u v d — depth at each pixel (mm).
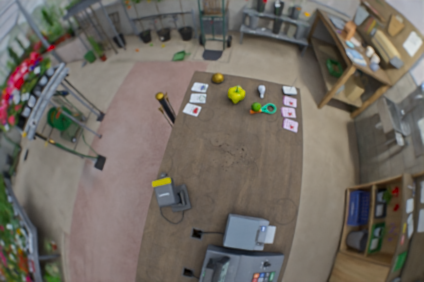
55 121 1388
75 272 1011
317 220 1305
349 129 1687
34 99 849
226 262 429
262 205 625
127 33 2835
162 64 2265
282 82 2010
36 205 1366
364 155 1412
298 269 1107
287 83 2002
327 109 1819
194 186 672
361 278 539
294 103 813
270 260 477
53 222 1295
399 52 663
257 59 2209
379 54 1026
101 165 1649
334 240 1178
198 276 507
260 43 2391
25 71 611
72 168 1644
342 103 1855
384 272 341
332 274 937
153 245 567
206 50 2332
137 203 1474
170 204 477
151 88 2070
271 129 761
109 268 1136
